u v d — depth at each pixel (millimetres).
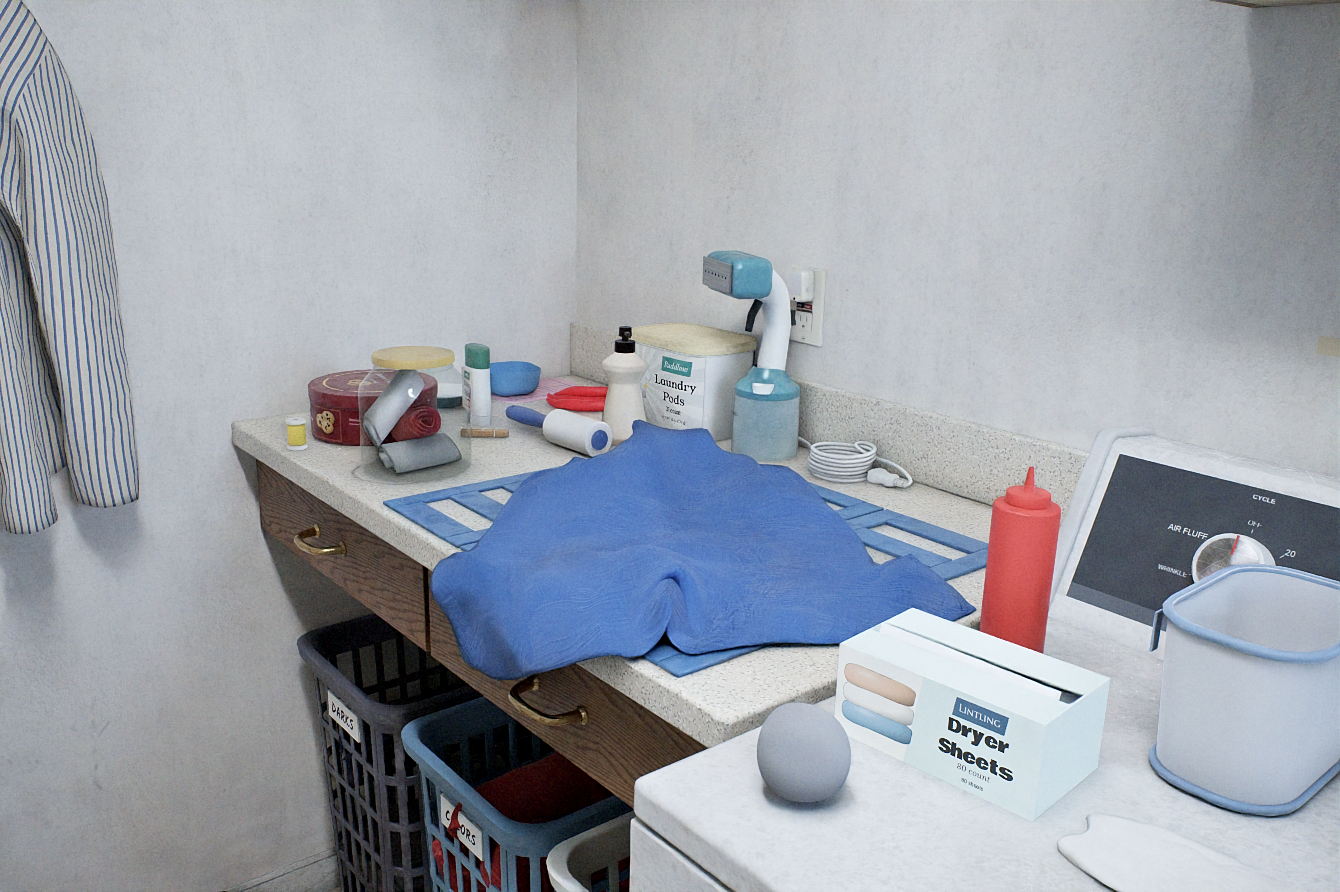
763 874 730
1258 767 790
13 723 1688
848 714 890
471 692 1732
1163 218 1252
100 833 1810
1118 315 1311
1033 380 1411
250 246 1746
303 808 2033
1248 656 772
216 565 1829
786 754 776
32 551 1650
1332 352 1138
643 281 1986
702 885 781
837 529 1325
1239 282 1199
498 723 1723
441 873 1628
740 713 936
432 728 1648
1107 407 1339
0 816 1707
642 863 836
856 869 733
